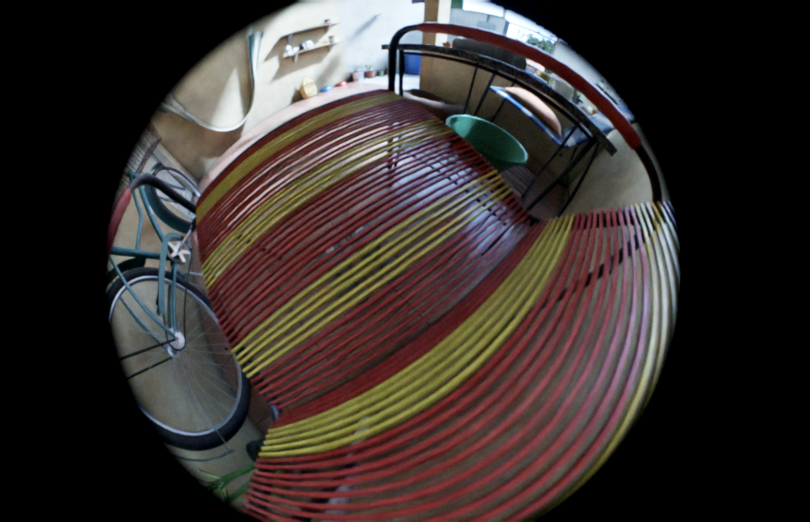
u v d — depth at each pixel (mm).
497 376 68
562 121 340
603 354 90
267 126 995
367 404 102
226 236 154
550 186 209
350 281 163
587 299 53
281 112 1099
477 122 425
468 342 107
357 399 110
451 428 55
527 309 93
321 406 120
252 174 168
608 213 60
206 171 921
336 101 196
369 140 193
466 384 77
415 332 503
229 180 161
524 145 755
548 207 642
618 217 50
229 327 135
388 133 194
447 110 695
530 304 94
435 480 133
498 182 192
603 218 73
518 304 103
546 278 98
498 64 70
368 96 203
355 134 189
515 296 113
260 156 173
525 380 53
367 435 73
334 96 1086
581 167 456
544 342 62
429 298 530
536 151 708
